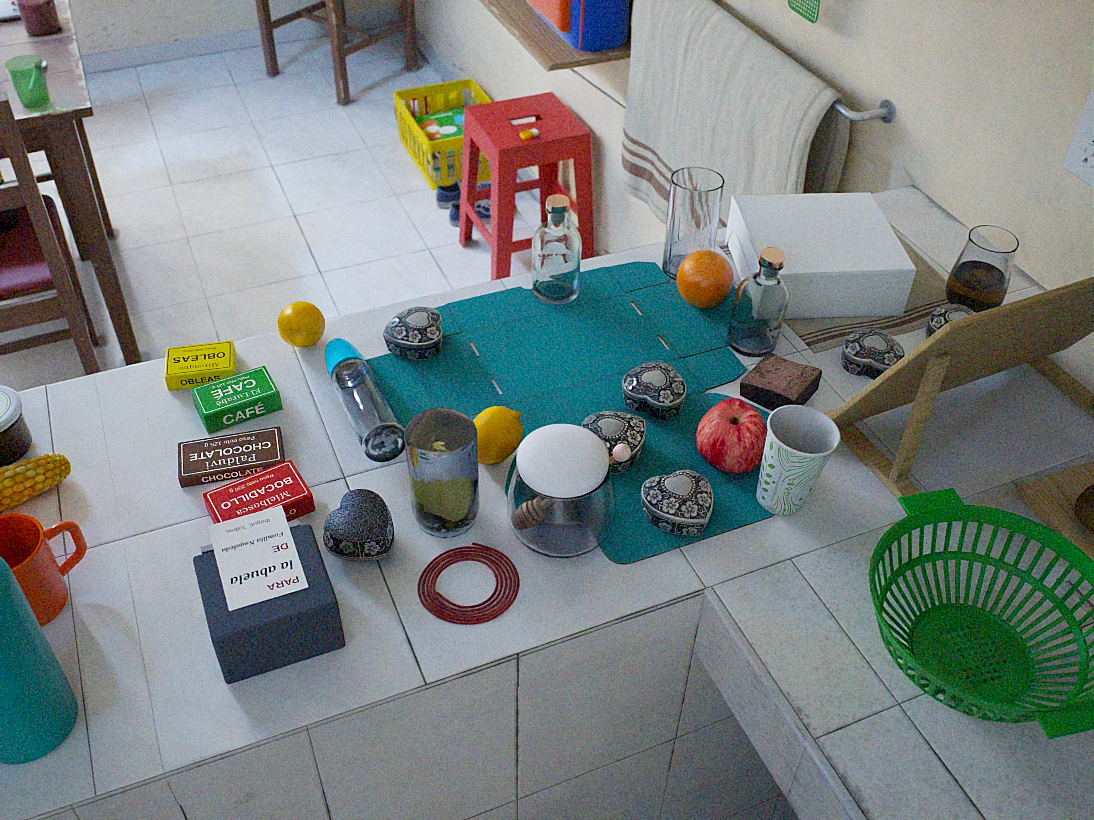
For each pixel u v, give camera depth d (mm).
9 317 2278
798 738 1008
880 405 1264
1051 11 1404
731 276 1442
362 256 3167
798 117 1819
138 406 1319
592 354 1404
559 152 2822
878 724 1009
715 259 1433
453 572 1136
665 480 1180
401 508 1202
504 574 1132
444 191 3379
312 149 3634
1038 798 955
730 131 2026
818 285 1434
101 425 1293
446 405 1326
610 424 1241
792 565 1151
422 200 3403
